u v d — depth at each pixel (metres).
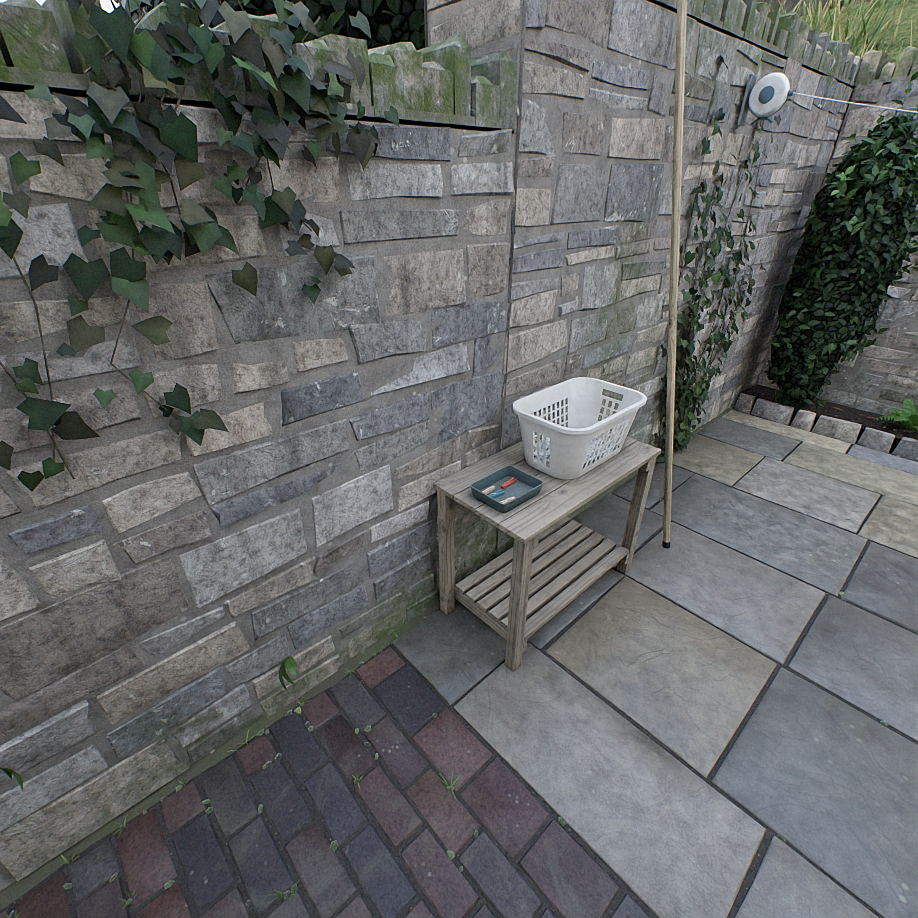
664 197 2.025
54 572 1.003
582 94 1.496
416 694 1.662
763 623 1.921
